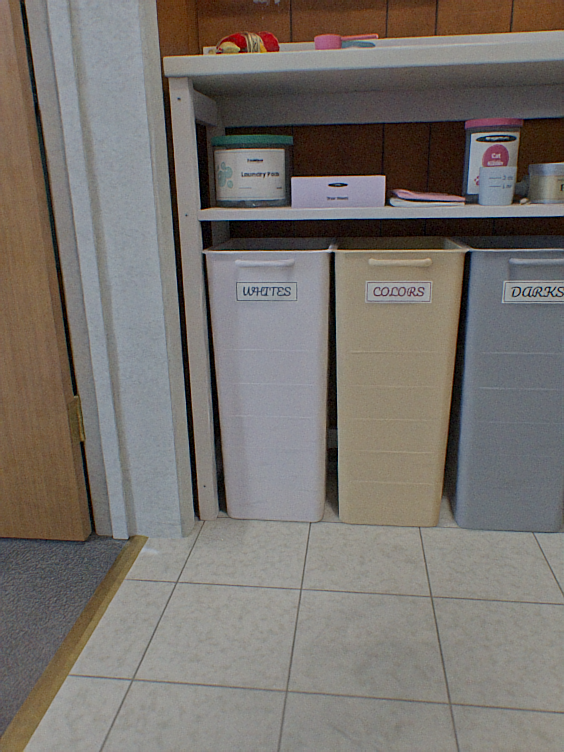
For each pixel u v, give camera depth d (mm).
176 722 825
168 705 852
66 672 911
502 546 1203
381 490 1252
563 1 1216
